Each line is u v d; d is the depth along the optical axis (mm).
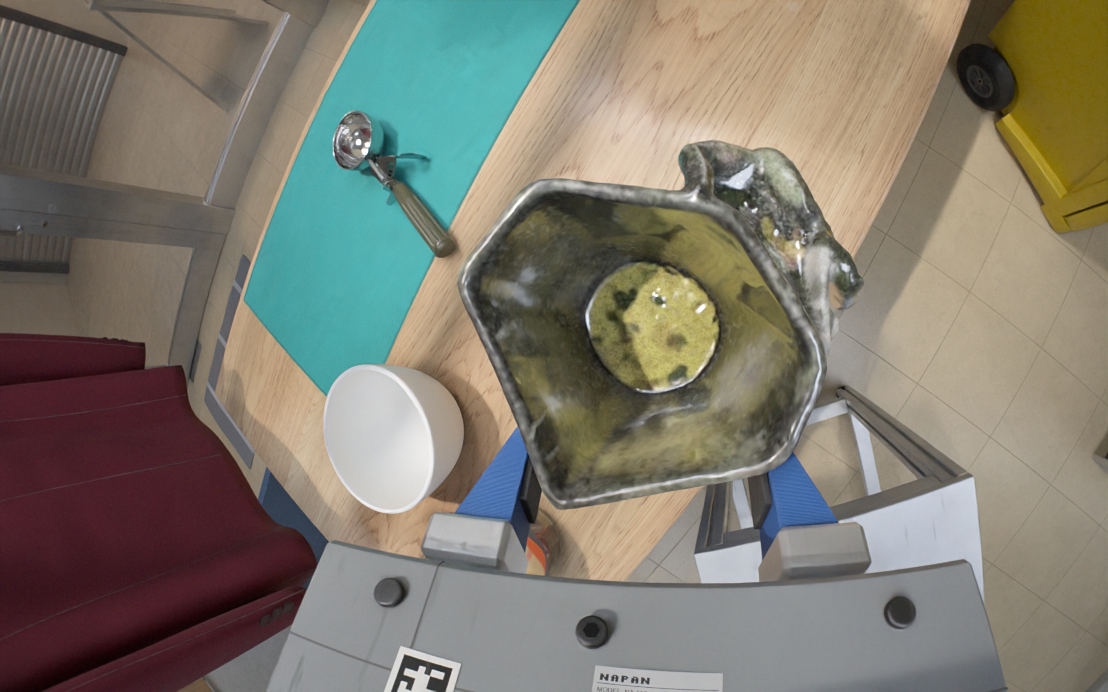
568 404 137
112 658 219
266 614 327
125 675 190
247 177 2075
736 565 540
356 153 536
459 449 447
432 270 504
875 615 61
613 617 71
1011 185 939
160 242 1801
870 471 987
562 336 162
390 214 526
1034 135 818
